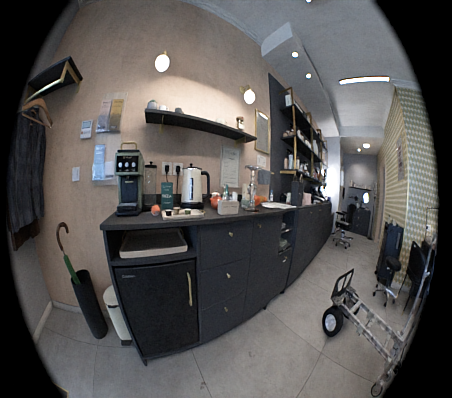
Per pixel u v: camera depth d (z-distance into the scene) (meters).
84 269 0.536
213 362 0.659
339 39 0.551
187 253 0.620
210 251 0.680
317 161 2.229
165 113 0.715
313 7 0.412
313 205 1.556
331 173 3.076
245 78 1.231
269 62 1.403
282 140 1.659
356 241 2.404
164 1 0.537
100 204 0.661
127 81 0.635
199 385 0.482
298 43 0.912
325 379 0.308
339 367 0.311
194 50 0.879
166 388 0.403
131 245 0.570
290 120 1.769
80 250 0.549
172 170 0.964
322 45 0.845
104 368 0.273
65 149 0.394
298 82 1.591
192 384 0.480
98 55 0.384
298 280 1.540
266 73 1.413
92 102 0.489
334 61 0.948
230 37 1.046
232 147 1.217
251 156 1.387
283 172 1.631
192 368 0.592
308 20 0.623
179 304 0.610
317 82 1.371
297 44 0.917
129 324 0.461
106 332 0.530
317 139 2.092
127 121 0.709
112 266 0.415
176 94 0.885
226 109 1.154
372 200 2.473
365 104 1.157
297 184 1.248
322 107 1.916
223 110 1.138
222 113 1.137
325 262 1.836
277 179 1.664
